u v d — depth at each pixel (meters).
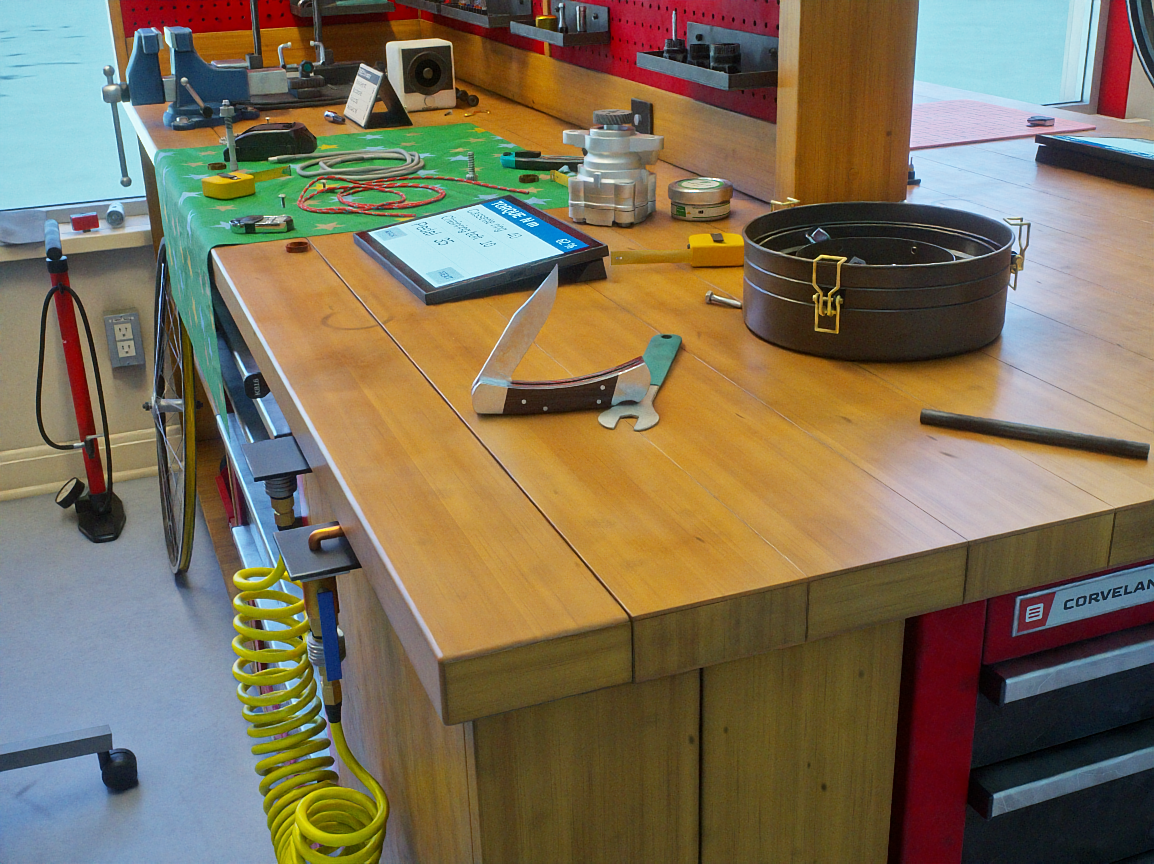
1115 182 1.550
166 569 2.600
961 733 0.815
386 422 0.920
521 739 0.694
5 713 2.156
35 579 2.578
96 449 2.765
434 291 1.173
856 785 0.795
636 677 0.681
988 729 0.834
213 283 1.654
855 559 0.716
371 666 0.960
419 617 0.673
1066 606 0.807
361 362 1.038
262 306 1.186
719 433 0.884
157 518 2.815
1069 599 0.806
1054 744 0.862
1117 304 1.119
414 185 1.632
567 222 1.446
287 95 2.314
